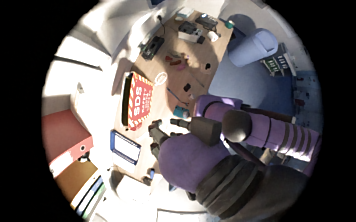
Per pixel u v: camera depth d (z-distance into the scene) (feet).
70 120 0.337
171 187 1.801
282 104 4.846
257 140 0.539
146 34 1.225
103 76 0.425
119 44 0.369
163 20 1.261
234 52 3.200
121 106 1.005
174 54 1.695
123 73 1.580
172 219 1.892
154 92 1.931
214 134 0.209
